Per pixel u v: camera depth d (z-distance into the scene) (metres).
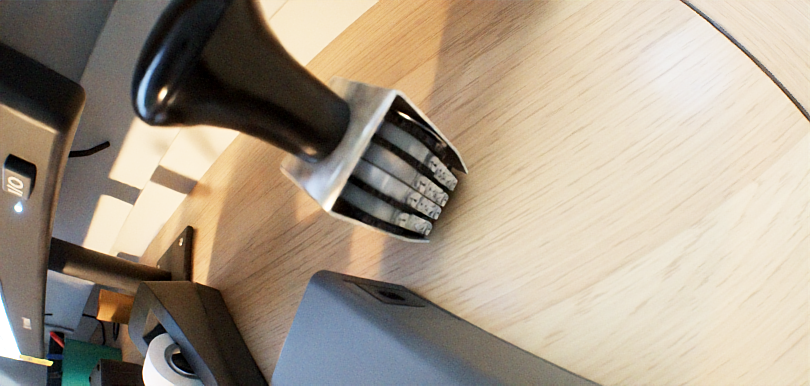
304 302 0.098
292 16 0.236
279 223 0.211
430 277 0.135
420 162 0.100
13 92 0.051
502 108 0.144
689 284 0.079
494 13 0.167
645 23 0.114
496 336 0.106
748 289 0.066
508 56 0.152
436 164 0.115
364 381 0.076
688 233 0.084
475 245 0.129
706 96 0.091
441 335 0.083
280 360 0.095
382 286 0.117
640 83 0.109
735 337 0.064
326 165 0.087
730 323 0.067
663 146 0.098
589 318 0.095
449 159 0.133
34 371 0.506
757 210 0.071
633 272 0.092
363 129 0.085
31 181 0.067
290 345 0.095
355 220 0.093
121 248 0.397
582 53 0.129
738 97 0.083
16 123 0.054
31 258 0.098
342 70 0.233
